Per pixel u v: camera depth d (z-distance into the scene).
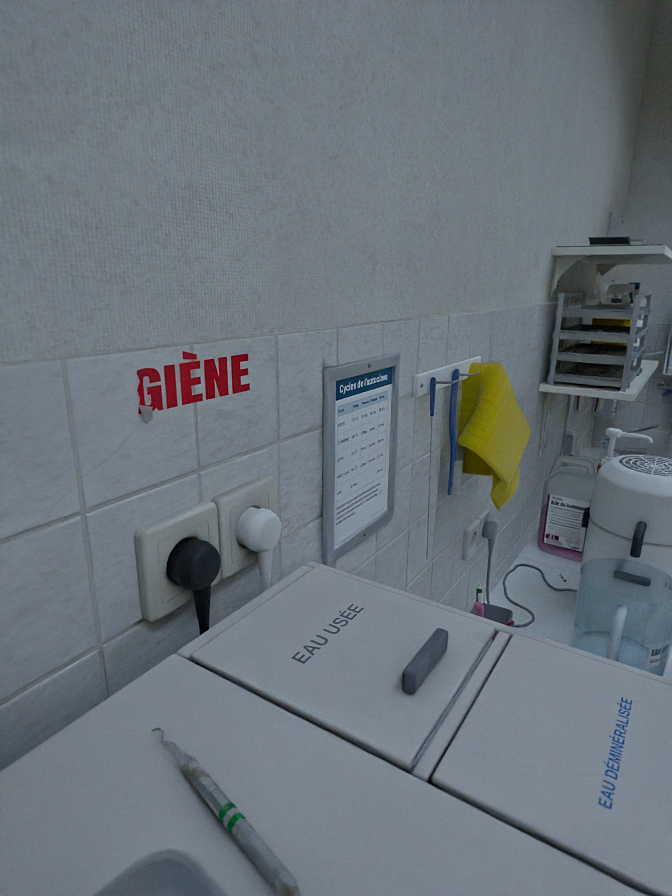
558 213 1.380
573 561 1.572
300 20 0.502
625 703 0.372
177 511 0.464
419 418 0.852
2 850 0.275
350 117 0.589
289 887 0.252
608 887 0.262
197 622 0.508
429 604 0.490
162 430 0.437
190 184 0.430
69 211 0.354
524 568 1.530
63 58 0.336
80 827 0.287
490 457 0.949
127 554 0.428
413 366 0.804
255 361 0.515
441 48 0.732
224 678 0.402
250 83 0.464
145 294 0.412
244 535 0.510
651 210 2.207
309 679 0.391
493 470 0.960
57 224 0.349
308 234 0.562
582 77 1.358
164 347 0.427
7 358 0.337
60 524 0.377
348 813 0.296
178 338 0.445
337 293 0.623
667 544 1.139
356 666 0.405
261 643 0.429
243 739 0.343
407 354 0.781
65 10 0.332
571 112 1.326
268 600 0.488
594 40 1.396
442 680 0.392
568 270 1.578
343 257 0.621
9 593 0.355
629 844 0.279
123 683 0.446
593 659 0.421
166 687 0.386
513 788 0.309
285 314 0.552
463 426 1.002
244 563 0.533
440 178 0.794
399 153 0.686
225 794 0.298
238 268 0.488
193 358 0.450
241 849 0.277
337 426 0.648
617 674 0.400
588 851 0.275
